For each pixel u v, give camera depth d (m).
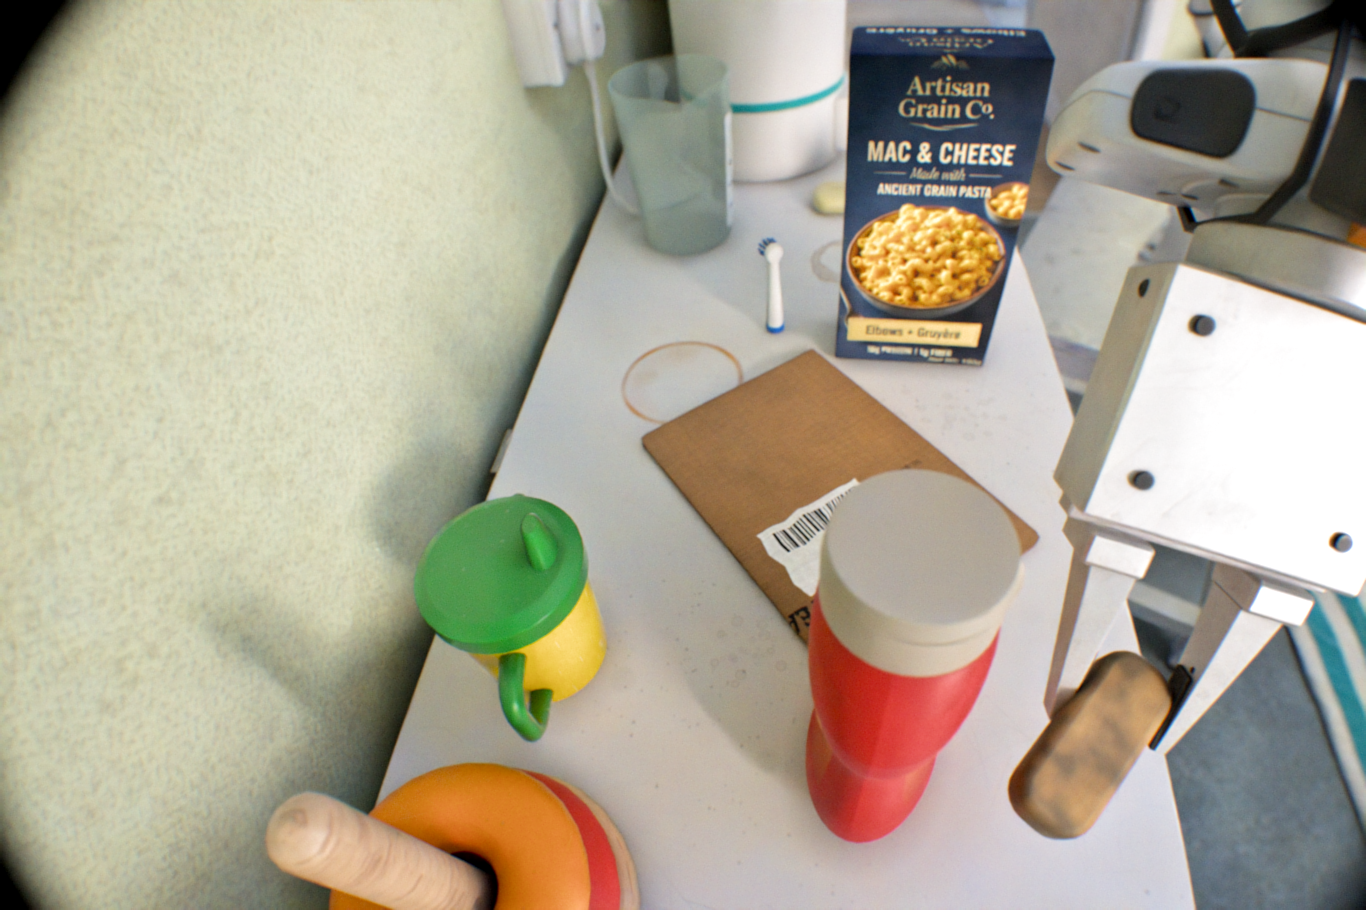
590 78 0.558
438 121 0.412
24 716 0.177
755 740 0.332
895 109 0.356
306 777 0.310
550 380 0.517
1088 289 0.825
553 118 0.602
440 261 0.425
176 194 0.231
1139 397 0.197
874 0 3.312
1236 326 0.185
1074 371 0.796
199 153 0.239
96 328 0.204
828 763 0.266
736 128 0.636
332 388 0.329
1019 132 0.351
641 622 0.379
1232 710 1.000
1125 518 0.207
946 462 0.423
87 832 0.195
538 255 0.582
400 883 0.194
